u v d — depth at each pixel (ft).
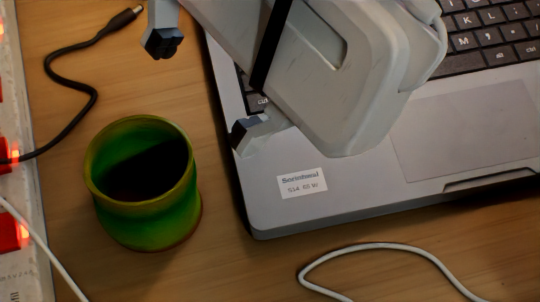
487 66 1.889
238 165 1.758
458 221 1.732
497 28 1.952
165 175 1.814
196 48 2.016
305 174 1.740
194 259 1.699
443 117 1.813
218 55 1.929
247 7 1.353
